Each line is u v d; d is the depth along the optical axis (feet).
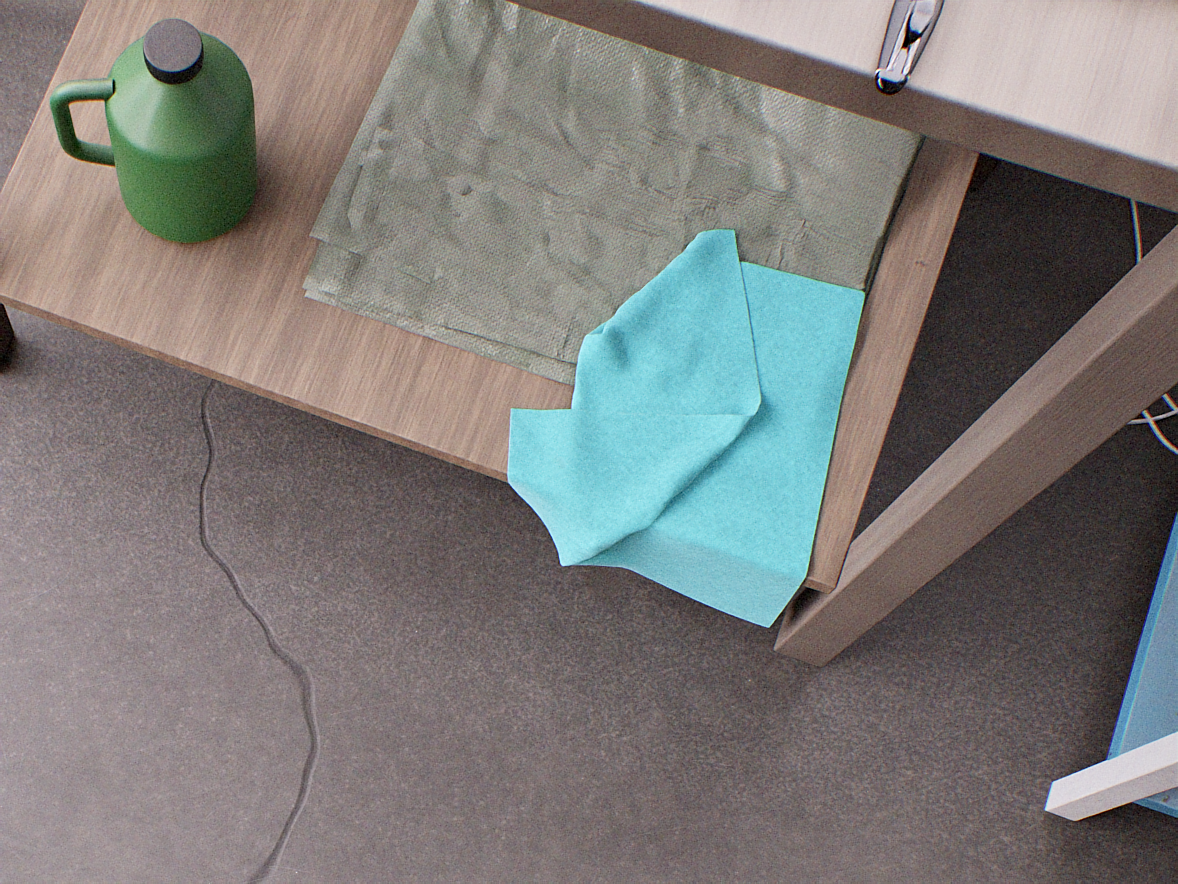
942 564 4.042
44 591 5.044
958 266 5.303
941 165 4.724
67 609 5.031
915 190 4.706
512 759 4.933
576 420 4.518
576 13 2.587
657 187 4.688
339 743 4.941
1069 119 2.470
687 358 4.547
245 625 5.023
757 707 4.973
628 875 4.856
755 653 5.011
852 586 4.352
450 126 4.730
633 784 4.917
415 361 4.583
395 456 5.150
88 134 4.735
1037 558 5.084
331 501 5.115
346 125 4.746
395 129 4.726
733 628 5.029
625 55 4.728
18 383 5.198
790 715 4.968
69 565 5.063
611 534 4.508
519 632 5.022
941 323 5.259
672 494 4.460
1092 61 2.492
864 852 4.875
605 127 4.730
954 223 4.684
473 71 4.767
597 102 4.745
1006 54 2.494
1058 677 4.999
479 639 5.017
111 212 4.680
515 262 4.637
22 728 4.946
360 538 5.088
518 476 4.503
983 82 2.484
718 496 4.493
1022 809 4.907
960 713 4.972
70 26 5.484
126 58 4.262
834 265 4.637
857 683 4.992
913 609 5.045
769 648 5.015
